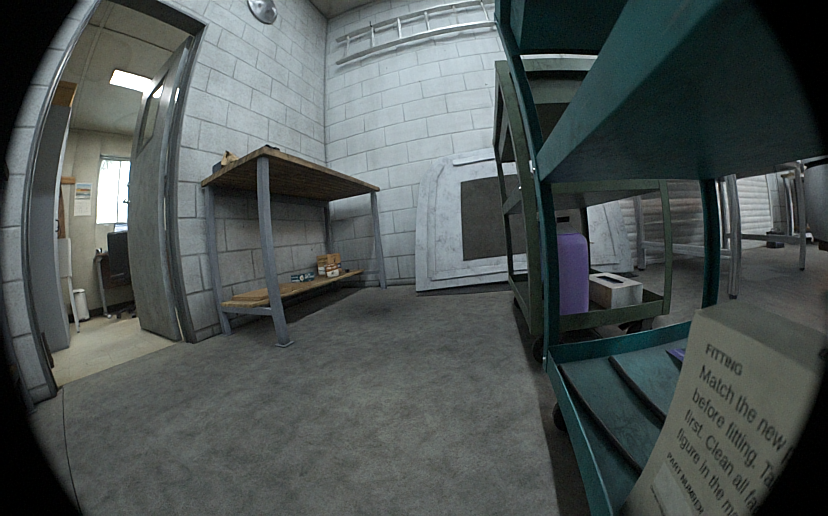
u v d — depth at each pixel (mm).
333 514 248
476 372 680
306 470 341
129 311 1641
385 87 2152
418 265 1926
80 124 900
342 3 2014
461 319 1174
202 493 214
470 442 407
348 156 2321
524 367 656
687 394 82
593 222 1622
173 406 446
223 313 1135
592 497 132
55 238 529
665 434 92
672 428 87
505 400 523
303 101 1995
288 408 545
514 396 531
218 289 1123
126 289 1941
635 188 485
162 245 944
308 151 2107
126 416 312
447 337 978
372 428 478
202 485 232
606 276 763
